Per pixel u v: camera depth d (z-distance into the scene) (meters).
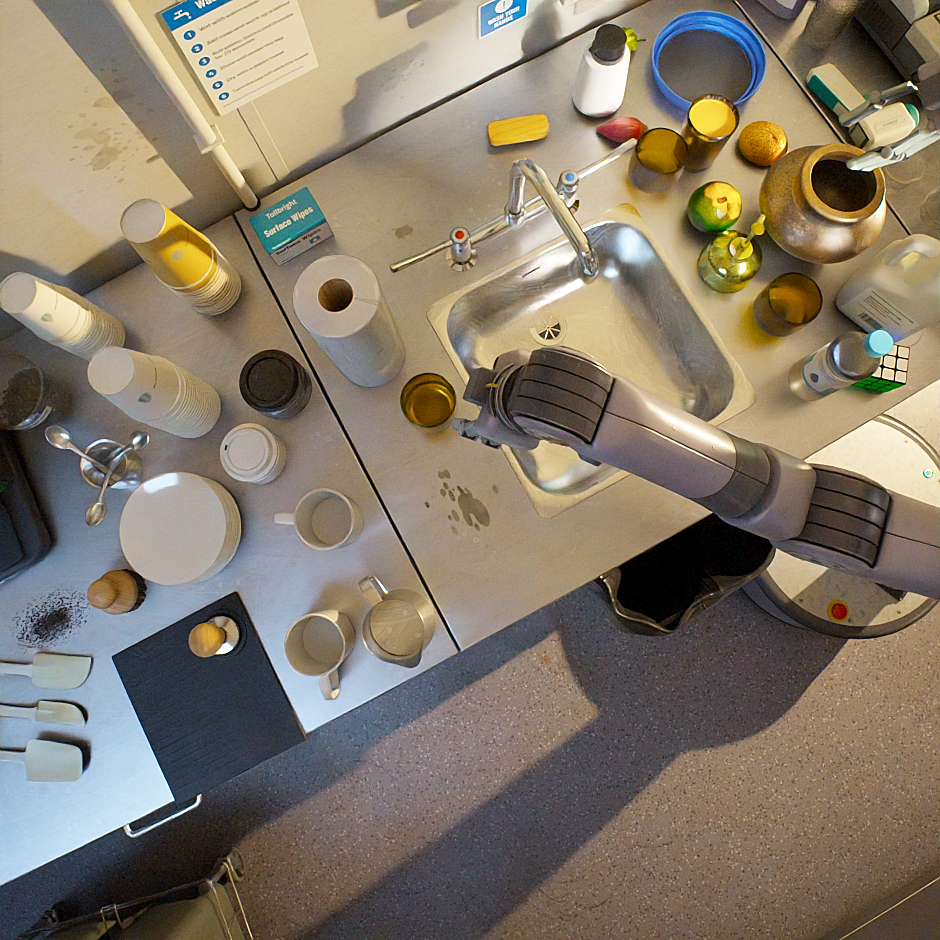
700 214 1.093
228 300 1.164
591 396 0.577
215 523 1.044
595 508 1.077
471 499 1.093
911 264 0.954
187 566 1.036
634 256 1.214
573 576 1.061
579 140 1.194
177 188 1.109
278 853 1.841
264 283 1.186
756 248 1.076
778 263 1.128
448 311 1.151
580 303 1.293
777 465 0.657
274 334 1.168
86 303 1.081
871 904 1.705
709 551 1.565
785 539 0.672
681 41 1.213
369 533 1.095
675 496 1.072
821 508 0.663
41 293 0.971
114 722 1.068
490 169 1.195
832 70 1.151
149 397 0.940
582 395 0.573
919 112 1.160
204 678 1.065
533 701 1.870
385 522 1.097
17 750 1.069
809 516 0.667
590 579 1.058
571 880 1.776
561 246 1.167
